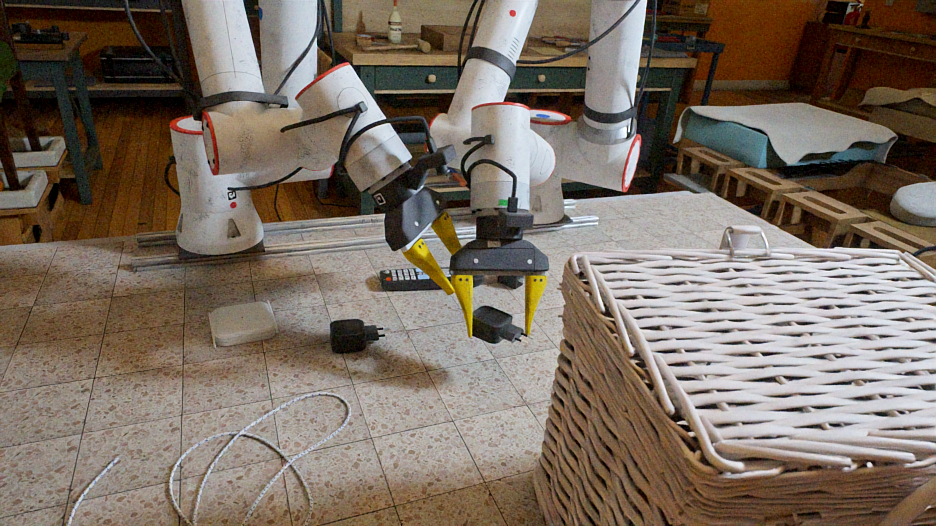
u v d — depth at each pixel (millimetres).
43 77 2688
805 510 368
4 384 770
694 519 374
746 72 7230
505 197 778
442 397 814
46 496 628
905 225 1887
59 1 3855
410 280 1046
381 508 648
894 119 3305
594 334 497
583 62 2894
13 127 3069
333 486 669
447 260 1169
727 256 590
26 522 600
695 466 353
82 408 744
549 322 1001
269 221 2986
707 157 2397
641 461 427
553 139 1219
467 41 2731
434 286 1057
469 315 797
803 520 364
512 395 829
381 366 863
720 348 455
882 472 361
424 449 728
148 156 3664
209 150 771
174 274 1042
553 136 1220
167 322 917
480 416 787
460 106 923
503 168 740
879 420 393
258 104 774
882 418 402
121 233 2749
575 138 1204
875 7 5683
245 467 683
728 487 350
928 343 490
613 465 486
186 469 674
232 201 1052
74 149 2861
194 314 941
